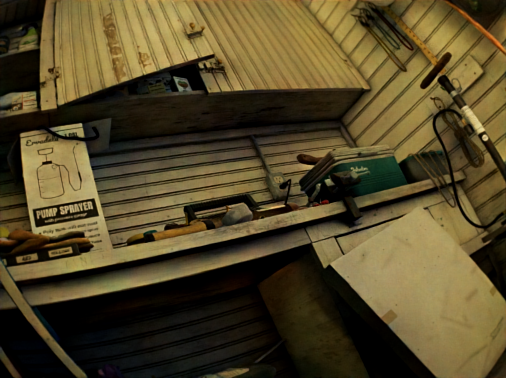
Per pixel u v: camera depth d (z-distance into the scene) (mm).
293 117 1670
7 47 1172
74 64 1124
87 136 1191
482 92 1161
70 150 1054
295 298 1070
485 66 1117
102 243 949
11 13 1428
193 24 1118
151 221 1273
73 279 720
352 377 891
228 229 867
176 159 1437
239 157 1540
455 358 729
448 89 1086
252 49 1489
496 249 1204
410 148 1513
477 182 1264
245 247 896
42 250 706
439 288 876
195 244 821
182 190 1377
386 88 1557
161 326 1098
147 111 1275
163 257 807
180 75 1504
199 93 1293
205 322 1151
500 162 973
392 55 1484
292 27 1688
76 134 1087
